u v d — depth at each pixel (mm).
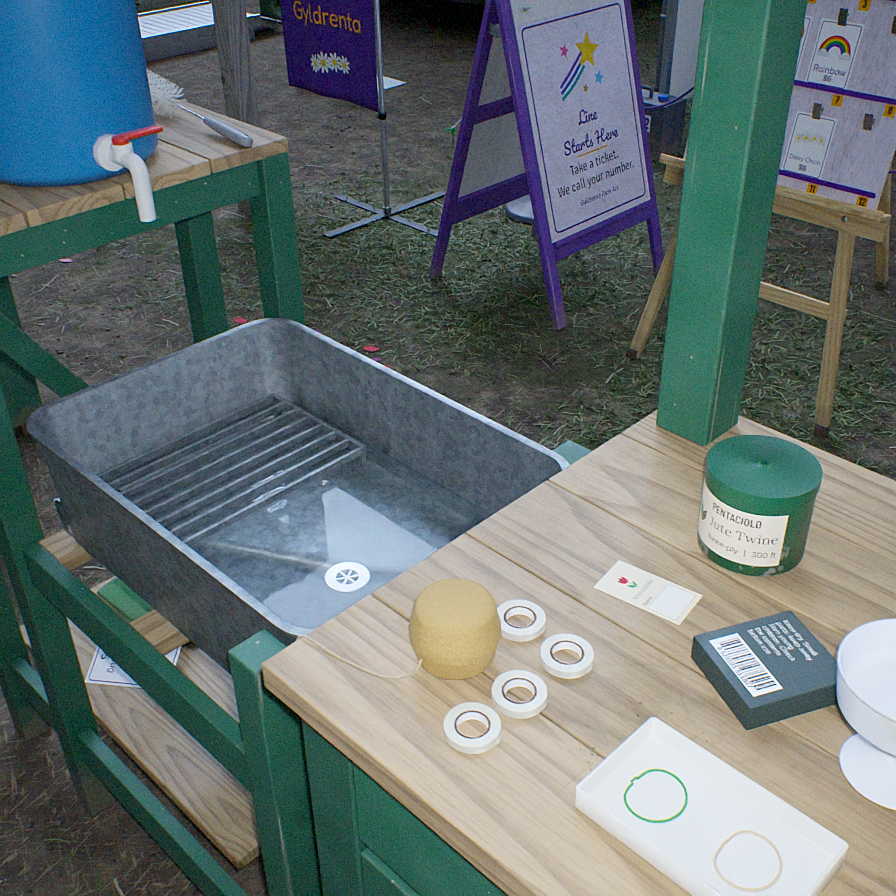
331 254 3915
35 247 1427
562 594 1025
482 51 3166
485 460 1494
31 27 1339
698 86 1048
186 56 6311
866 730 779
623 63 3418
